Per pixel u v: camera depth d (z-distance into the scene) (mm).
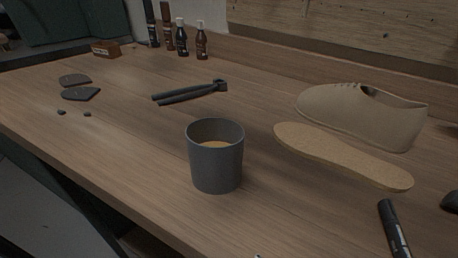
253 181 331
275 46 578
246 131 420
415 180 350
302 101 456
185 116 446
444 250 267
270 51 593
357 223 288
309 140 393
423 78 469
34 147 375
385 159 383
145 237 1114
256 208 297
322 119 438
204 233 267
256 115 462
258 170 348
